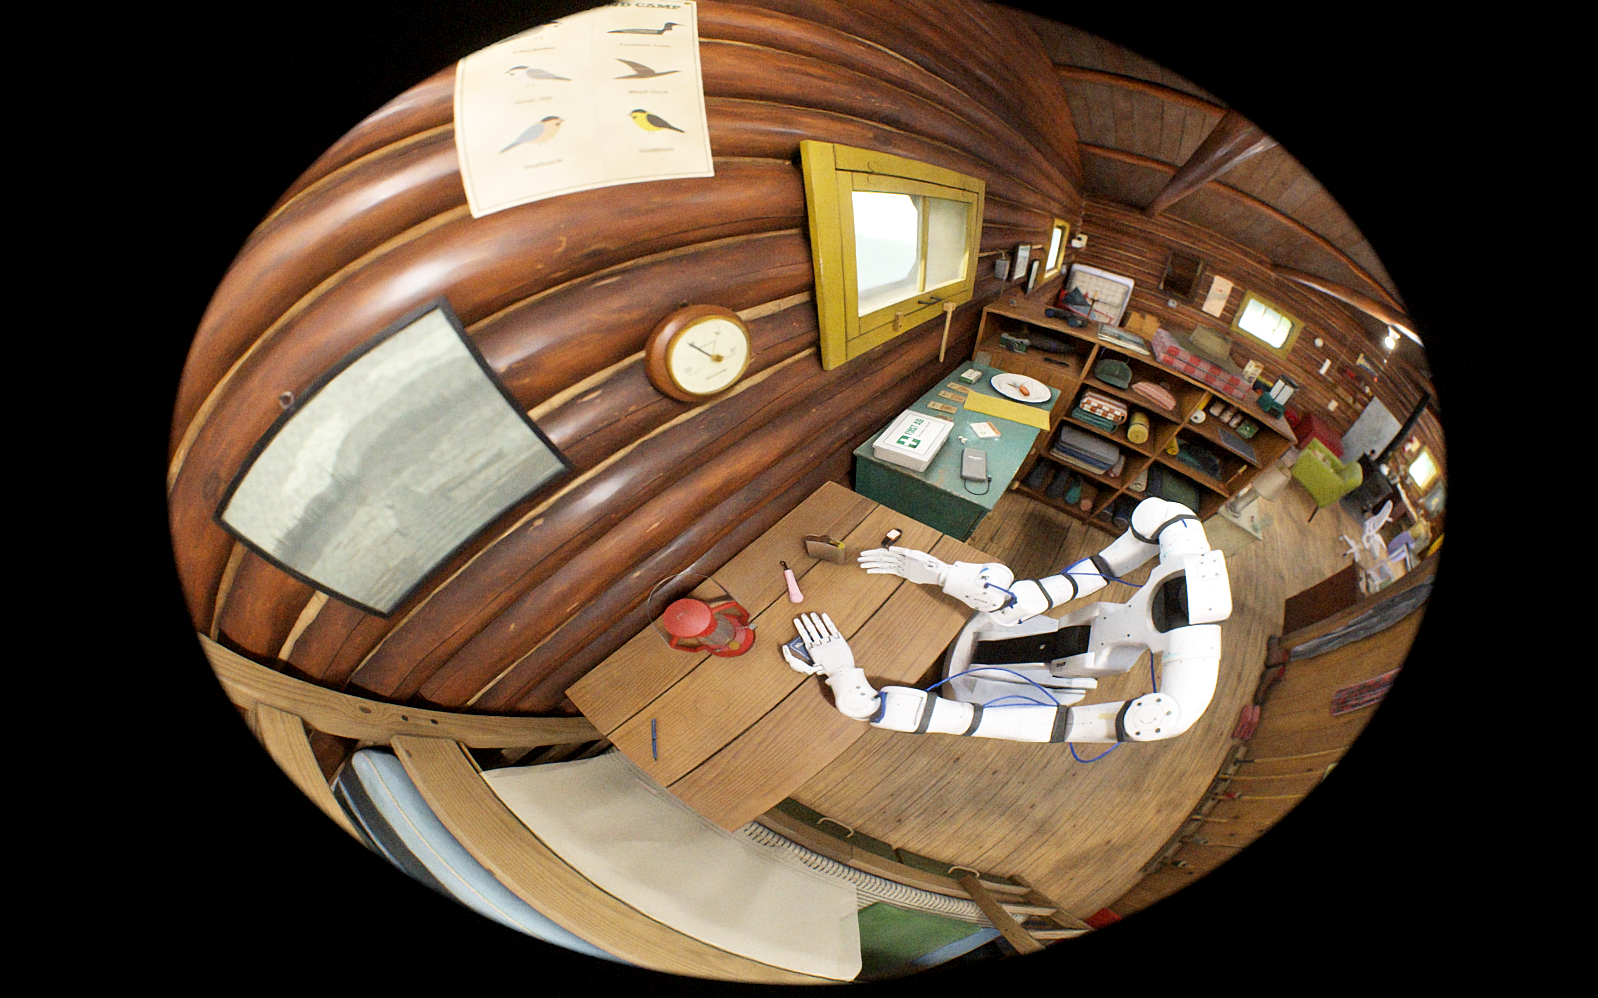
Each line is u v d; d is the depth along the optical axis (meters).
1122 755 0.805
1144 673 1.098
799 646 0.719
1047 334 1.352
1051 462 1.873
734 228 0.416
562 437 0.431
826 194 0.418
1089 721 0.370
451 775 0.197
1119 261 2.673
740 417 0.683
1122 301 2.838
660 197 0.289
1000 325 1.546
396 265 0.138
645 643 0.765
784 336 0.632
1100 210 2.223
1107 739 0.317
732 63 0.129
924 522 1.156
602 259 0.322
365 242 0.093
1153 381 1.199
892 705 0.508
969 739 1.077
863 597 0.829
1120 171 1.349
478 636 0.469
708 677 0.702
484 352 0.285
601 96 0.109
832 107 0.301
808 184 0.390
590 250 0.293
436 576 0.341
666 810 0.638
